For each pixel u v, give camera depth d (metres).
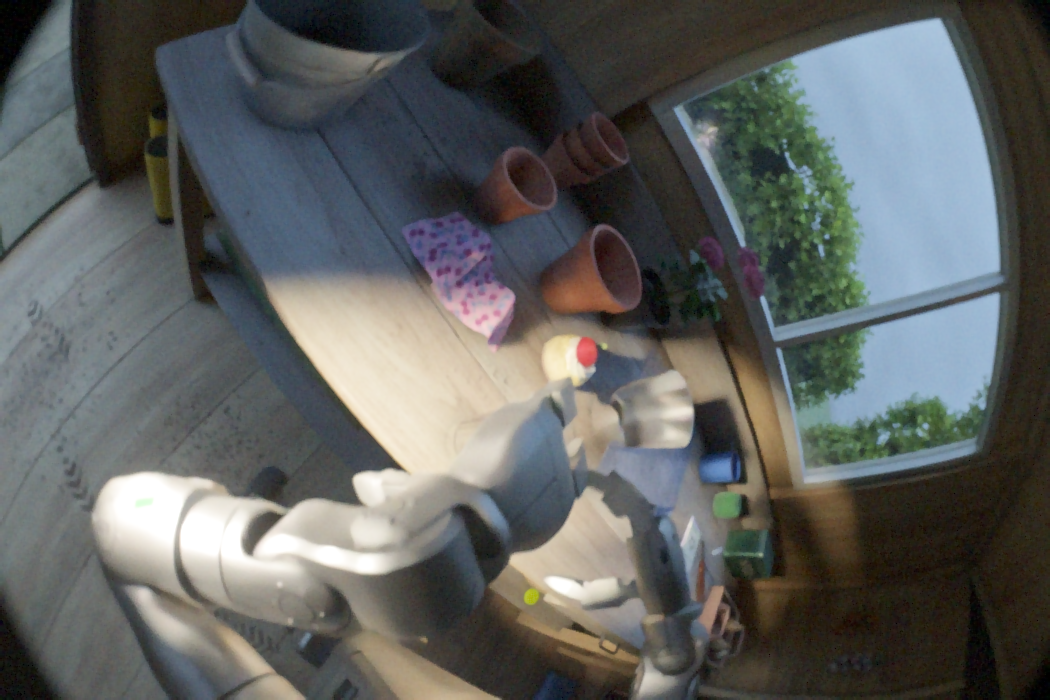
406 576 0.108
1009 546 0.390
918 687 0.434
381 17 0.305
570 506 0.221
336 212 0.350
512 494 0.171
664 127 0.585
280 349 0.778
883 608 0.889
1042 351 0.286
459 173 0.493
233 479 0.779
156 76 0.415
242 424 0.839
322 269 0.331
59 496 0.302
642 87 0.538
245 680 0.080
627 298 0.552
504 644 1.281
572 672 1.496
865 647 0.806
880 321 0.564
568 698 1.334
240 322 0.708
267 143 0.290
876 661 0.682
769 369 0.781
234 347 0.860
